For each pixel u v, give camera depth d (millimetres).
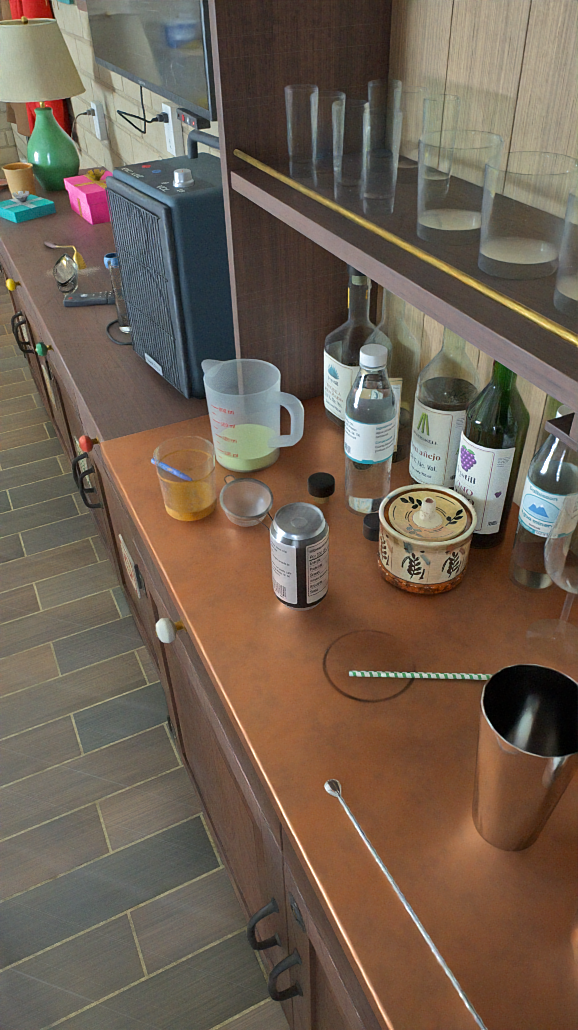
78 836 1625
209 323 1291
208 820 1497
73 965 1423
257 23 902
